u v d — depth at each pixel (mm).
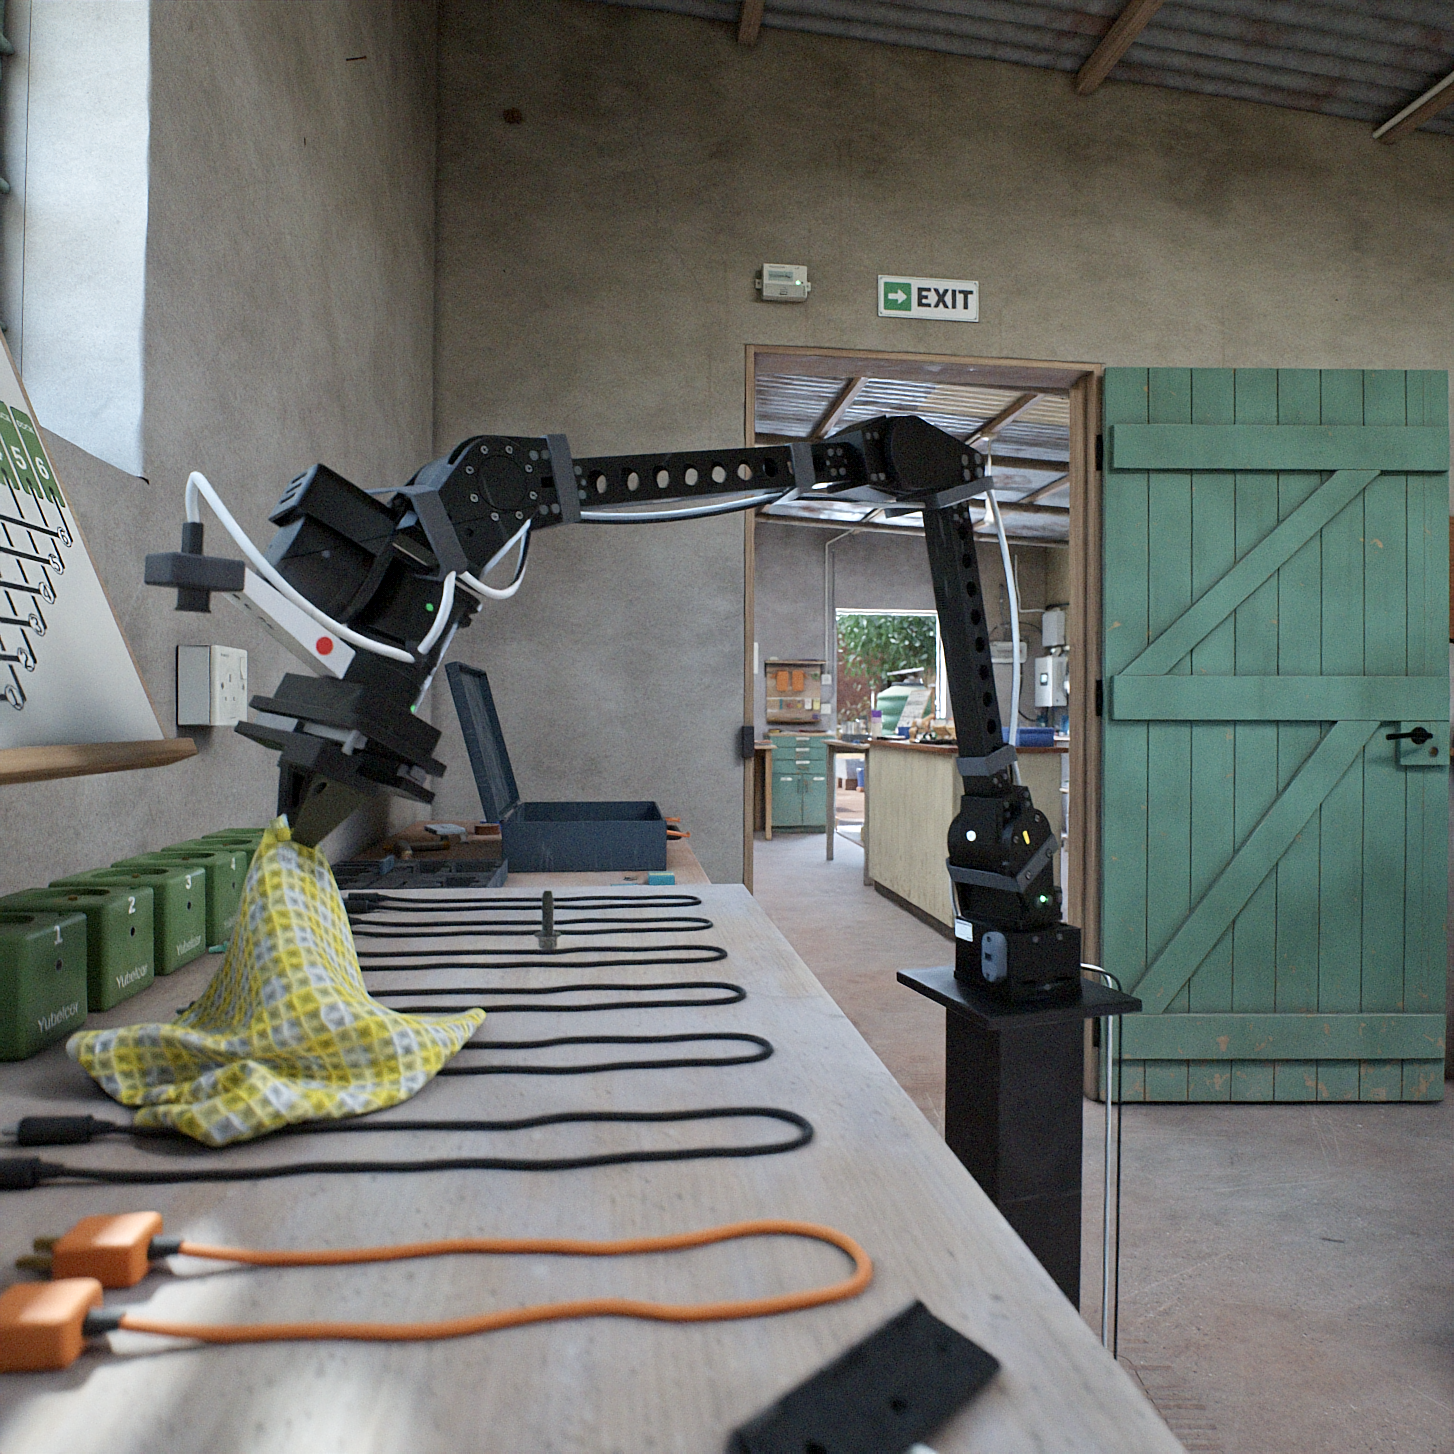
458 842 1890
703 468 715
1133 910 2640
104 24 925
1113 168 2693
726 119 2560
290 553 520
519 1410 264
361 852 1770
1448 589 2623
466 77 2478
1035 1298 317
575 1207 376
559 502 619
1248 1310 1725
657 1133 444
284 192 1325
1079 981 960
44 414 920
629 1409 265
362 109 1735
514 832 1534
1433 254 2814
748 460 743
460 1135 440
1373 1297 1757
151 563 483
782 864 6942
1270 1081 2634
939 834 4695
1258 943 2634
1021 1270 333
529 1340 295
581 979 702
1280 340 2755
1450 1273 1828
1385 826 2627
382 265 1902
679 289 2546
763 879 6310
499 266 2488
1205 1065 2637
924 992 996
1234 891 2613
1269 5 2385
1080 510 2744
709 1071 522
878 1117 462
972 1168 978
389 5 1932
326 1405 265
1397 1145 2391
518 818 1760
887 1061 3001
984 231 2646
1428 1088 2626
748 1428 242
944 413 5681
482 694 1864
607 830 1552
